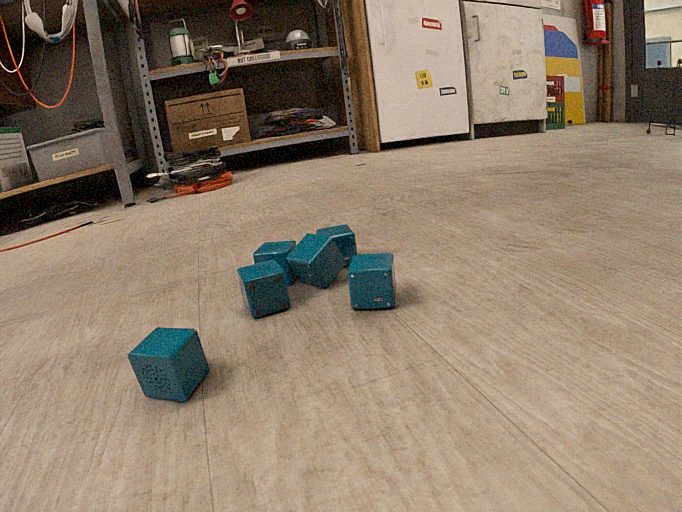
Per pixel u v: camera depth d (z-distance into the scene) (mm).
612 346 285
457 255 511
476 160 1255
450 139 1954
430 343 334
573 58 2463
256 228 763
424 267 488
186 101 1516
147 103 1424
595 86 2676
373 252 559
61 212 1352
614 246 471
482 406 254
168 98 1780
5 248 1006
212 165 1336
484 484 195
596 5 2274
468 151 1491
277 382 309
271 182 1296
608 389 242
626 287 368
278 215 839
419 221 673
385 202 830
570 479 185
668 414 207
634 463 182
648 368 251
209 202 1113
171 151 1869
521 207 686
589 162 1070
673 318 301
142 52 1351
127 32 1603
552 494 179
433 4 1595
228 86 1862
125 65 1599
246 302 420
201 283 529
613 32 2479
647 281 371
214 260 614
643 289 358
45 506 195
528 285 406
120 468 229
